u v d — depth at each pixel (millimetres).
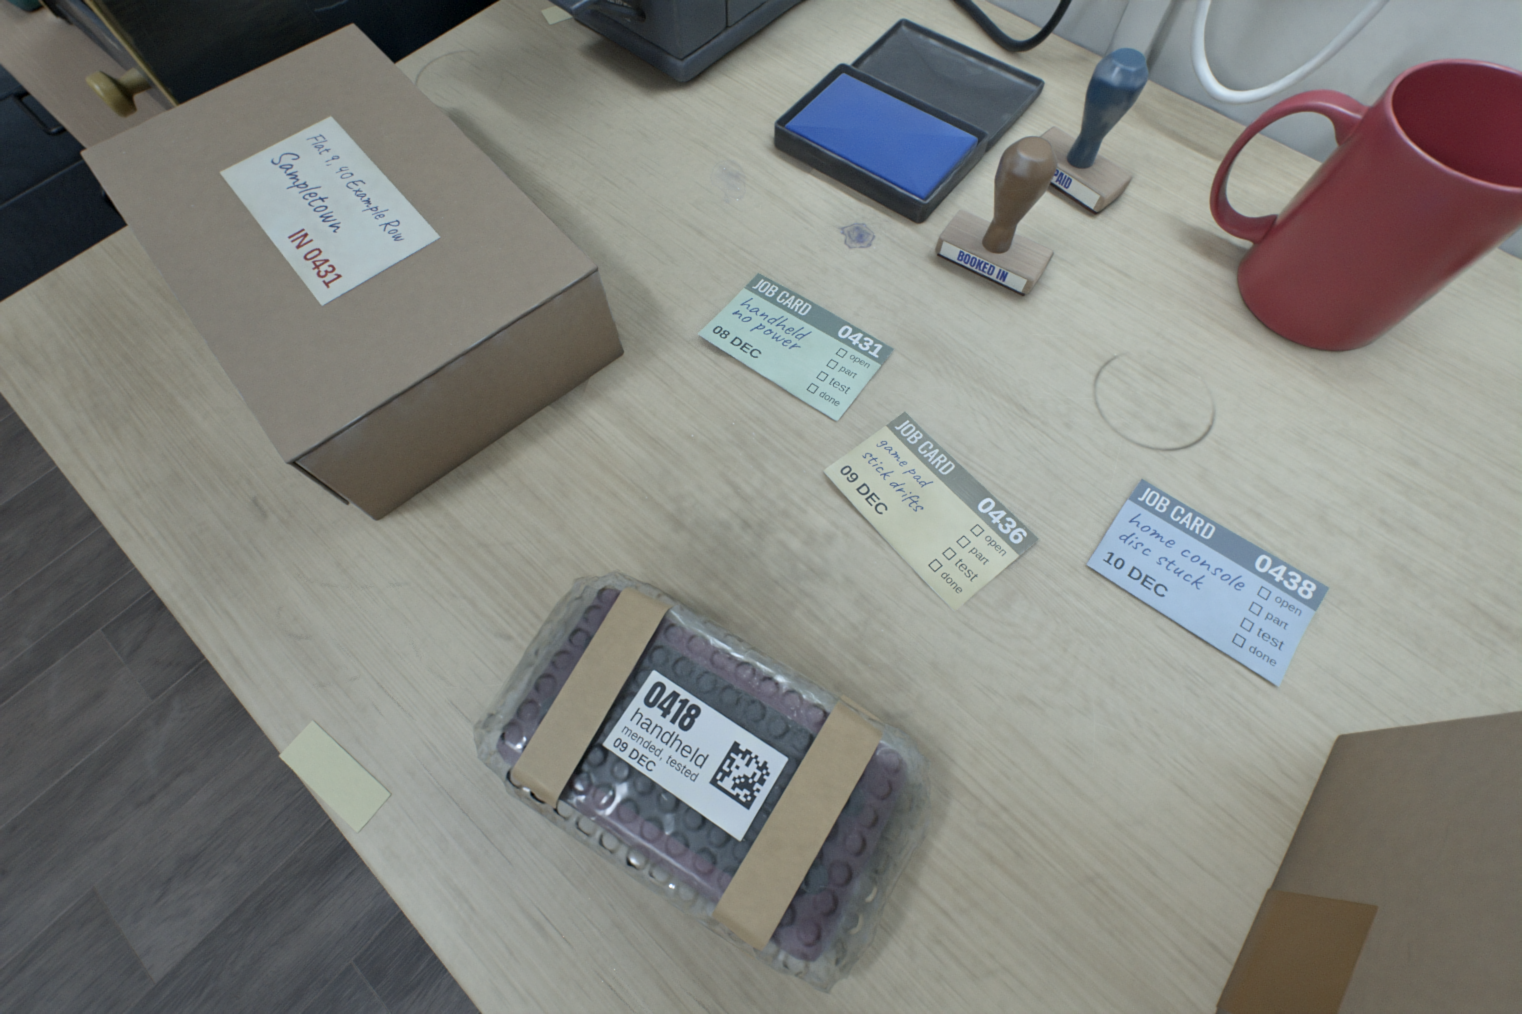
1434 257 289
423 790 272
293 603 304
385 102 341
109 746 1117
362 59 355
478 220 309
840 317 361
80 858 1052
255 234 307
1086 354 349
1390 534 308
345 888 1029
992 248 356
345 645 296
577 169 408
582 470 328
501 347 293
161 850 1054
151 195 318
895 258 377
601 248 383
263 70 352
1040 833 262
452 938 252
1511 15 326
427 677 290
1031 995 242
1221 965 244
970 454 328
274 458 333
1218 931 249
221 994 978
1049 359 348
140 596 1218
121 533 319
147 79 449
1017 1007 240
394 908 1018
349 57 355
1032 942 248
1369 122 286
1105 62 335
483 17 467
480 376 297
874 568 306
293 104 342
